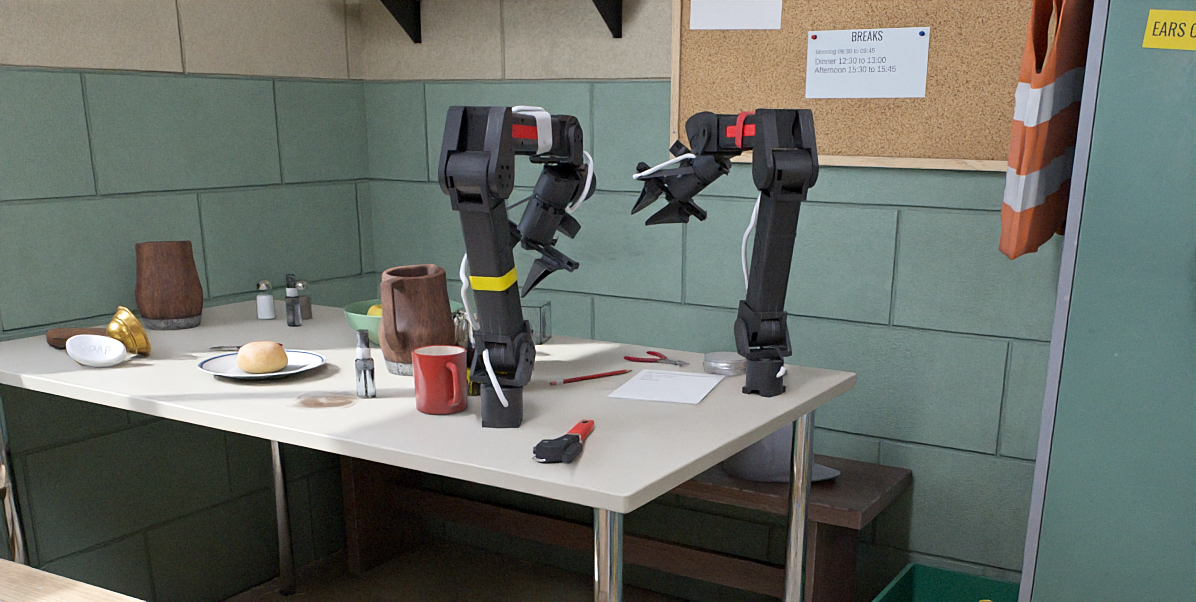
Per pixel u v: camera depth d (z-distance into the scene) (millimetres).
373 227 3037
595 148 2631
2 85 2134
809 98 2328
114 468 2479
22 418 2278
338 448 1578
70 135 2265
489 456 1496
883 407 2445
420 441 1560
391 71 2869
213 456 2707
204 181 2555
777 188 1686
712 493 2323
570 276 2761
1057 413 1793
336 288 2961
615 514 1441
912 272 2335
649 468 1454
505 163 1482
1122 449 1757
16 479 2169
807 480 2028
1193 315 1657
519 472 1431
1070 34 1773
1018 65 2112
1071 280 1729
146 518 2573
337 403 1753
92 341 1967
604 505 1370
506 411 1621
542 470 1440
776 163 1670
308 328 2351
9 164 2170
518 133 1542
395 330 1876
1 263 2189
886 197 2320
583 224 2703
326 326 2375
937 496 2437
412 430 1613
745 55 2372
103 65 2301
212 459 2706
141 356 2069
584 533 2709
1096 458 1781
